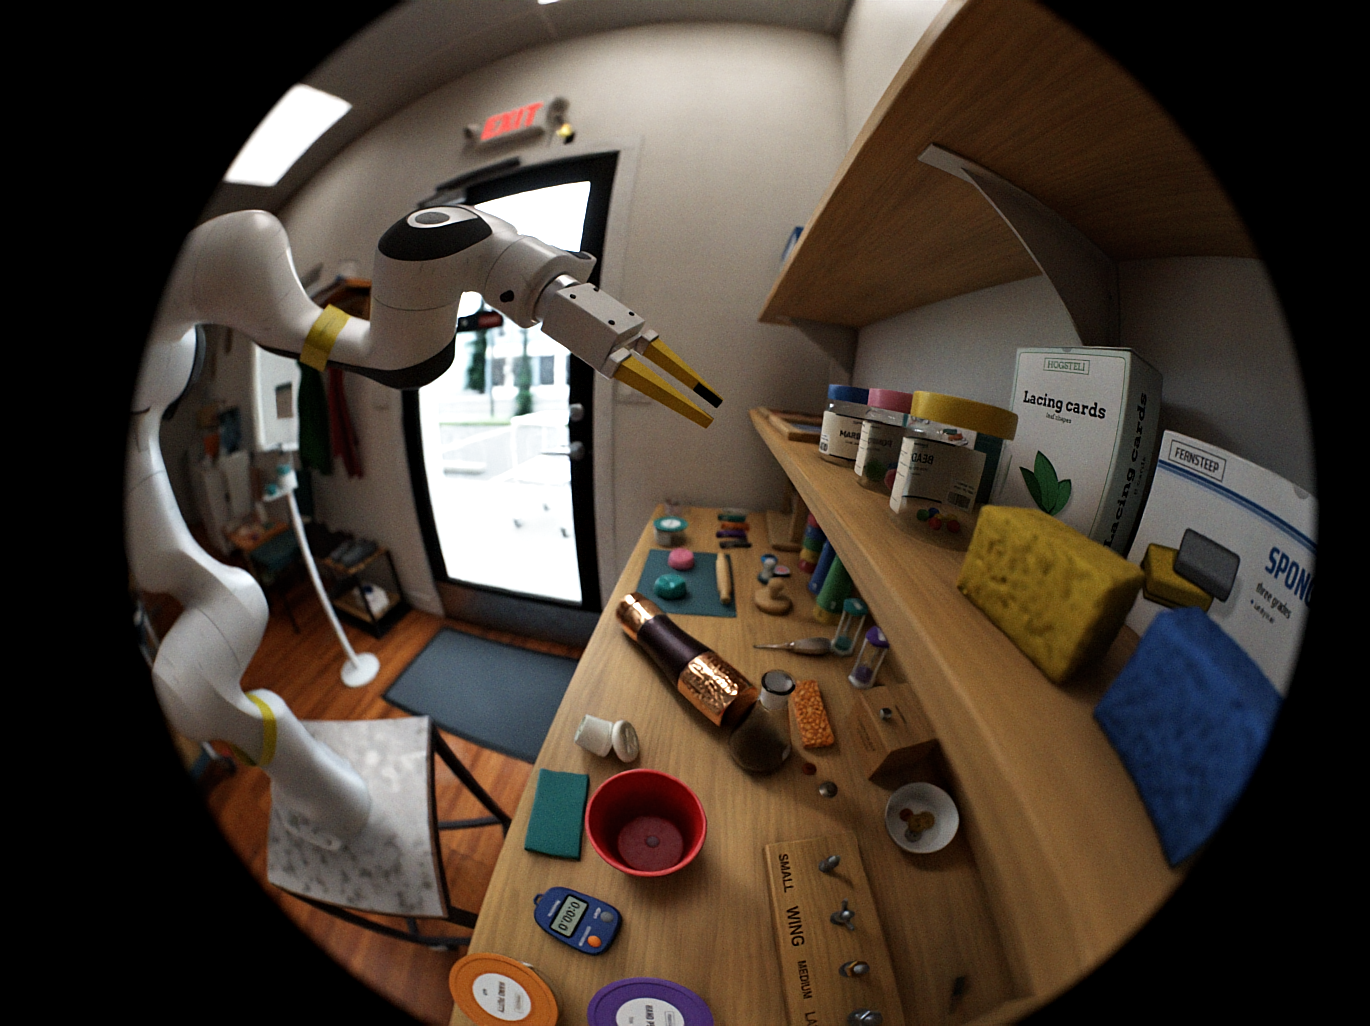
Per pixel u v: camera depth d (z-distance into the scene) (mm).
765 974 111
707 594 717
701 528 1037
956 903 143
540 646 1468
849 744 388
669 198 869
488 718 1017
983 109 68
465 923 144
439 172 719
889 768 324
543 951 103
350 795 184
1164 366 107
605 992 67
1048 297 231
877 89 436
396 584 1365
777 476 1206
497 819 551
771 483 1215
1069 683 76
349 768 232
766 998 83
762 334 1040
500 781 794
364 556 1172
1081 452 159
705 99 697
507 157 748
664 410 1131
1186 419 94
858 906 165
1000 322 321
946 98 74
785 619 658
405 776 290
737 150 794
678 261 955
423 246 154
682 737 394
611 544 1292
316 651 898
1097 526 143
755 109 715
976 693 82
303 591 1199
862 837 256
